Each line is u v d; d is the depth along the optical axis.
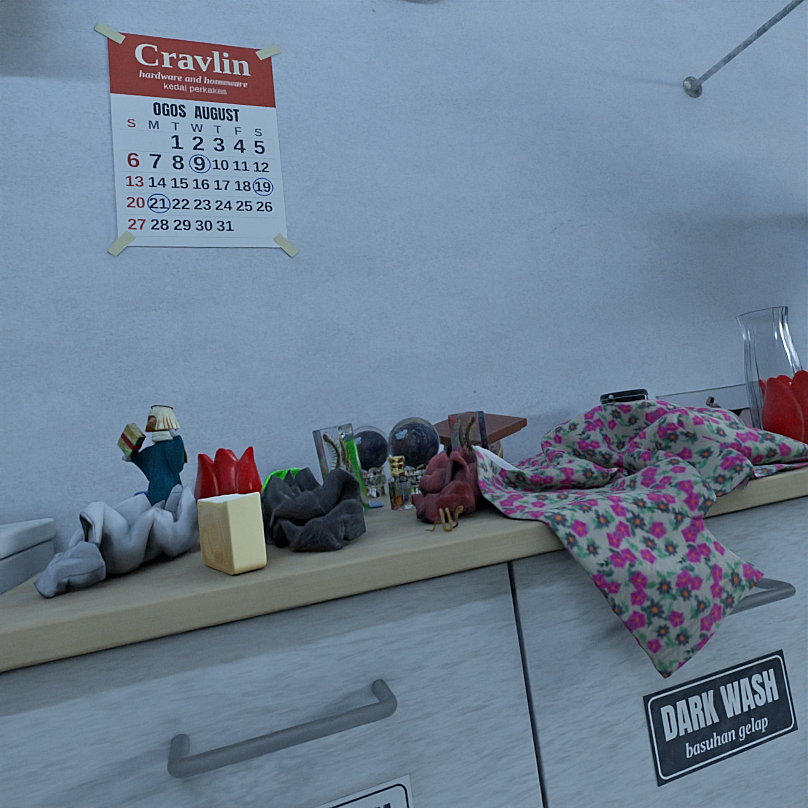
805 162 1.410
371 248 1.007
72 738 0.348
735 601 0.464
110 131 0.895
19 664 0.331
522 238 1.111
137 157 0.901
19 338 0.813
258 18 1.003
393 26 1.089
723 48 1.376
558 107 1.188
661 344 1.182
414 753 0.411
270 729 0.383
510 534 0.442
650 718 0.475
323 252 0.977
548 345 1.094
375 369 0.976
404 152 1.056
